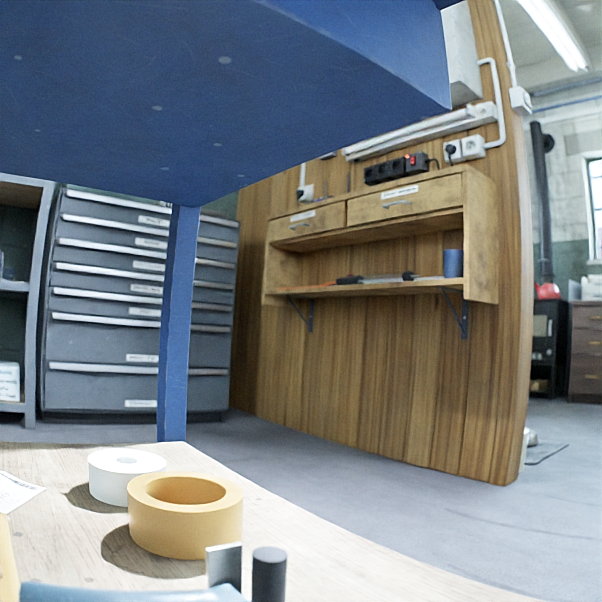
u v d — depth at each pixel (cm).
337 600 26.7
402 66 31.7
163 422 69.6
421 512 100.4
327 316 186.9
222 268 199.7
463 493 113.1
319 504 106.2
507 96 127.1
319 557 34.0
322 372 185.6
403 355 153.6
